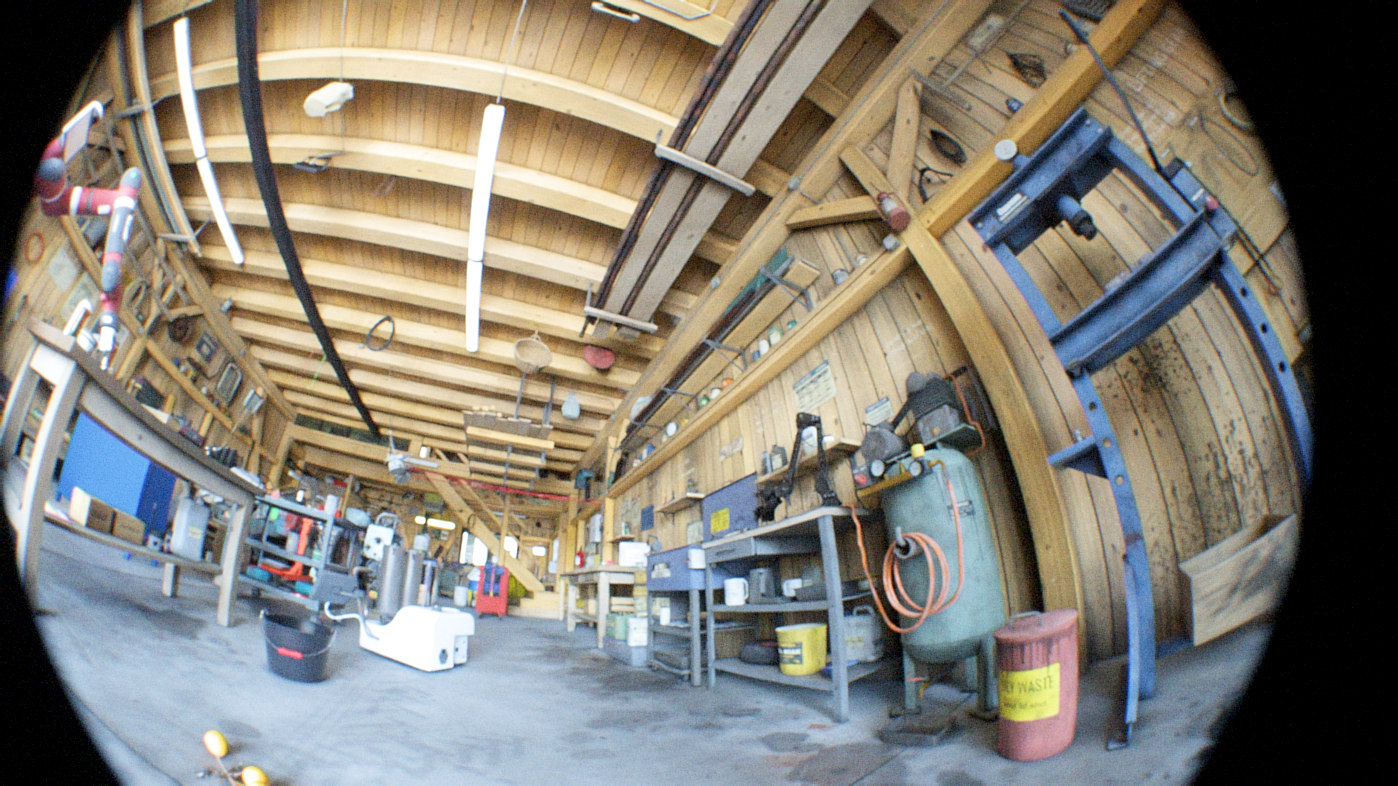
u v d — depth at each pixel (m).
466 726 0.907
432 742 0.713
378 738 0.616
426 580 4.873
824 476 1.690
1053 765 0.219
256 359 4.420
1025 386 1.068
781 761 0.737
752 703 1.349
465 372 5.312
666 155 2.159
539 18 1.636
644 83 2.154
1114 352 0.549
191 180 1.599
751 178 2.655
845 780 0.550
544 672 1.954
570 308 4.364
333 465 7.118
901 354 1.729
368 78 1.576
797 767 0.681
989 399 1.231
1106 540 0.620
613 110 2.166
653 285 3.300
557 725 1.076
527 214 3.173
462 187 2.828
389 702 0.912
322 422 6.522
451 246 3.149
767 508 1.790
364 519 5.249
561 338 4.860
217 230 2.329
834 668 1.068
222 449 1.122
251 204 2.198
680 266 3.102
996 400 1.099
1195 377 0.350
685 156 2.177
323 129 1.941
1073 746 0.226
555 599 6.543
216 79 0.851
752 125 1.978
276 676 0.676
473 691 1.330
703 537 3.035
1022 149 0.958
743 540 1.777
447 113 2.178
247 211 2.151
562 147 2.606
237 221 2.185
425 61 1.607
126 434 0.382
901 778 0.474
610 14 1.323
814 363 2.374
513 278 3.888
